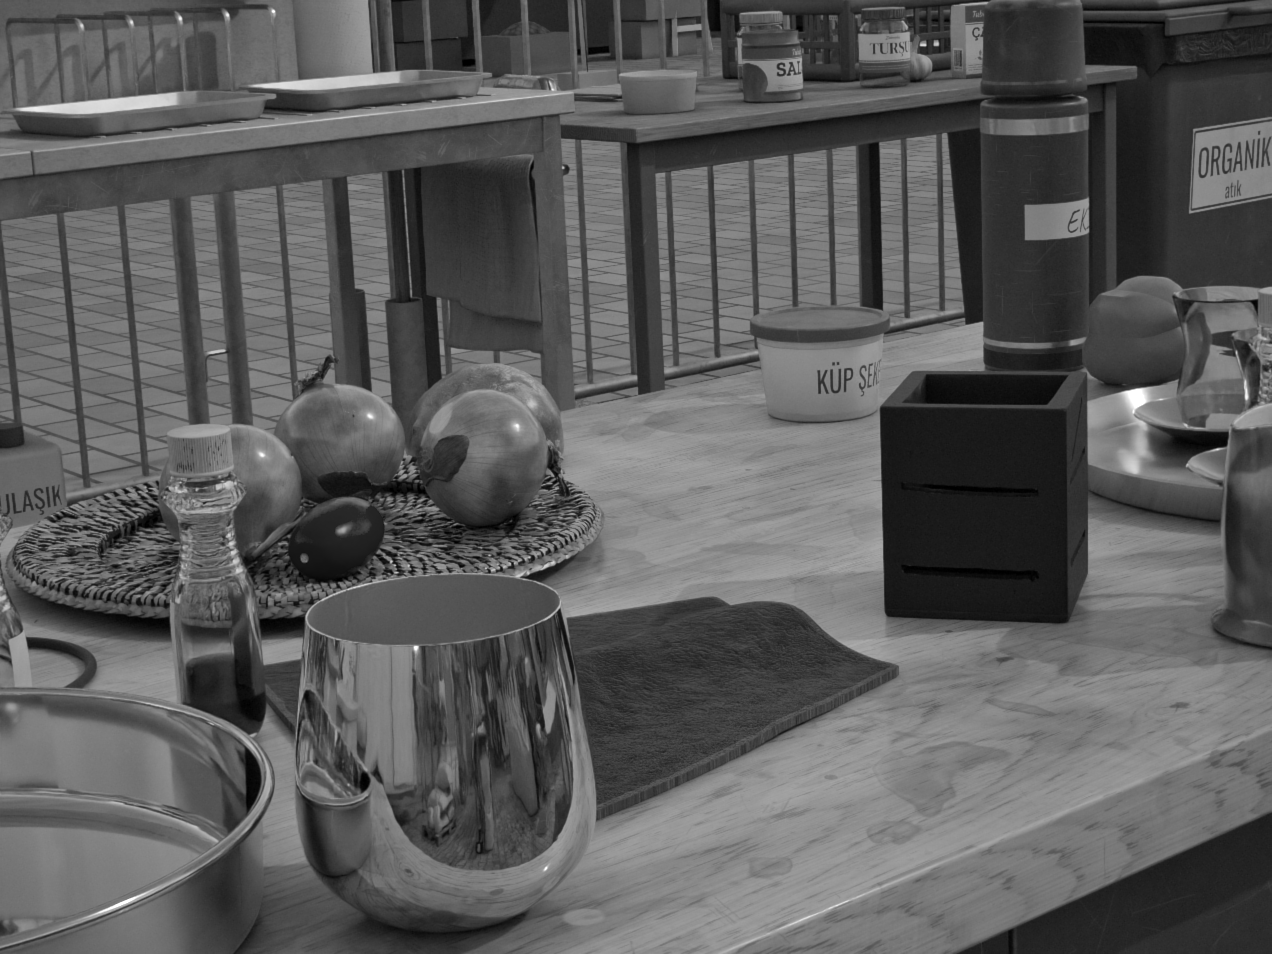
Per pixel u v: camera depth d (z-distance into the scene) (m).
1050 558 1.171
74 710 0.981
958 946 0.912
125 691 1.141
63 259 4.237
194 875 0.793
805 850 0.914
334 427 1.405
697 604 1.223
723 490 1.472
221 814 0.939
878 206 4.658
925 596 1.193
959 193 4.667
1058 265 1.751
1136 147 4.333
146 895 0.775
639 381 3.616
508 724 0.819
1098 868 0.961
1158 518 1.361
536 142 3.405
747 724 1.040
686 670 1.093
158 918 0.787
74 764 0.985
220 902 0.819
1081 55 1.735
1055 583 1.174
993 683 1.094
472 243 3.722
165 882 0.782
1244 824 1.023
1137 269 4.396
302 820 0.846
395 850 0.819
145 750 0.969
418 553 1.332
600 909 0.869
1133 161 4.346
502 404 1.361
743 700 1.072
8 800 0.992
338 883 0.837
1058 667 1.112
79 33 3.550
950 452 1.173
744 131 3.656
